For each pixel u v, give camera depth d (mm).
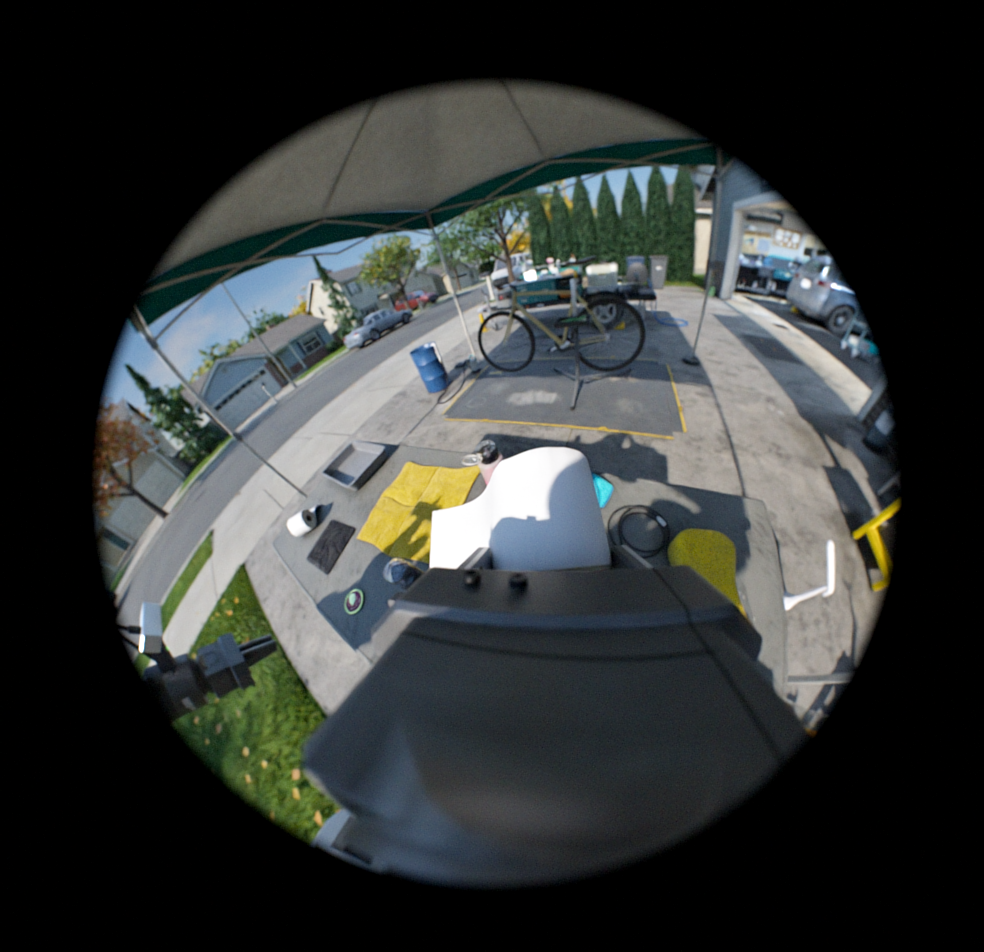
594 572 65
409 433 2414
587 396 2008
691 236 4199
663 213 4104
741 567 301
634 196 4106
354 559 547
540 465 122
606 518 448
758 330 2295
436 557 187
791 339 1964
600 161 985
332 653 1056
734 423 1354
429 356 2589
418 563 495
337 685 928
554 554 100
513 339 3748
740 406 1442
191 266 523
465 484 612
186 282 541
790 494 900
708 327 2594
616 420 1698
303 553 613
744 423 1325
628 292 2728
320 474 2453
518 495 121
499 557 120
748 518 346
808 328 2110
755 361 1792
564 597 54
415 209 1654
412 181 1191
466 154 1015
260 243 796
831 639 429
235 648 219
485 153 1017
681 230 4209
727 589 250
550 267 3152
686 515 398
